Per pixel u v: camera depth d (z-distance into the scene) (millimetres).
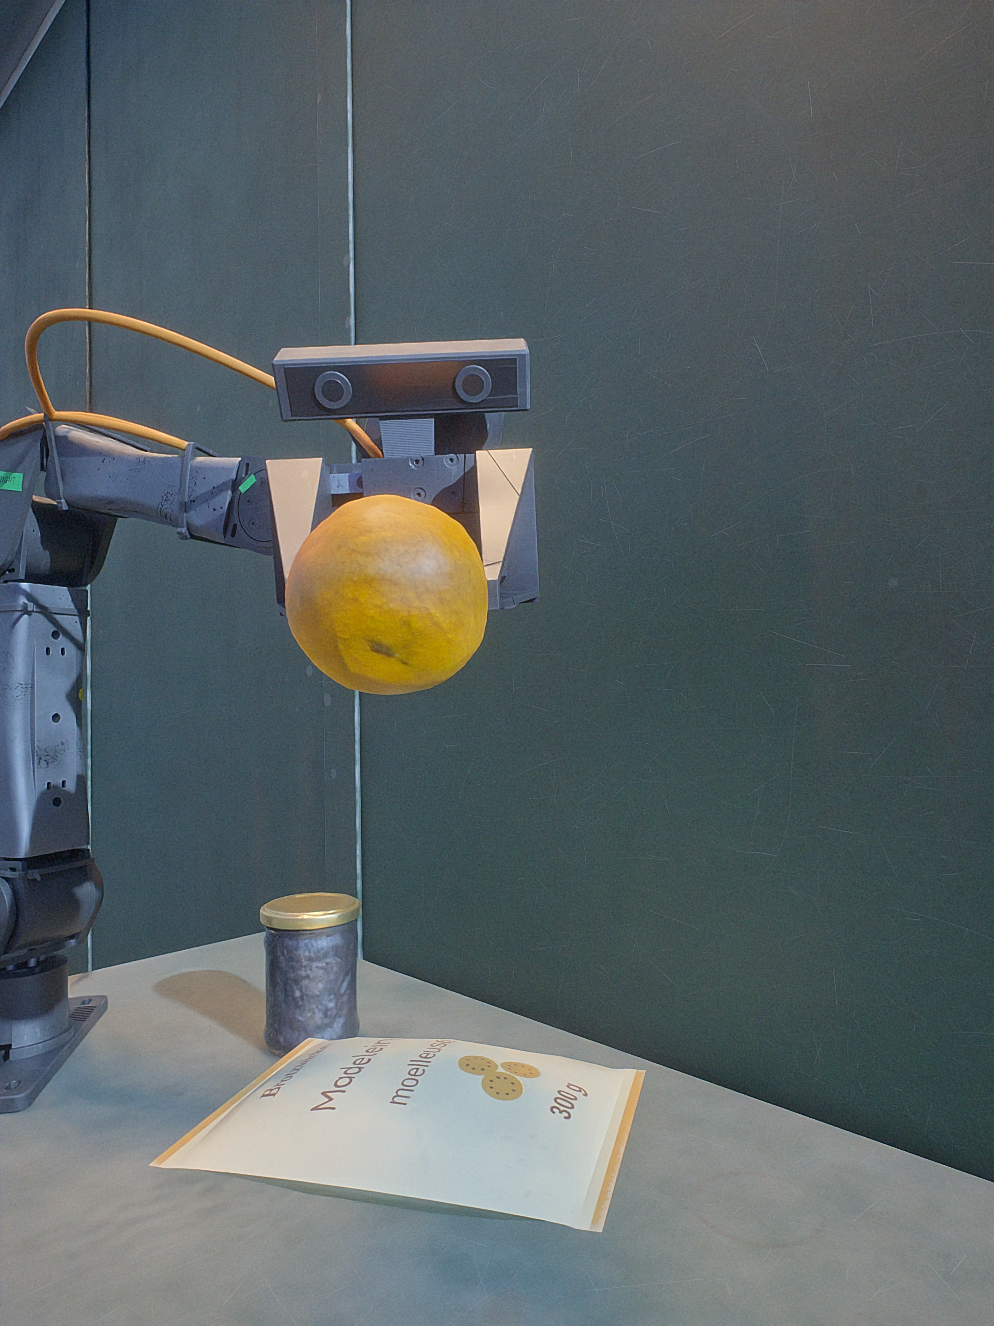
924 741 497
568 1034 669
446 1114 451
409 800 829
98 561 668
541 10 715
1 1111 555
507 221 741
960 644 484
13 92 1750
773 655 563
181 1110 557
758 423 572
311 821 950
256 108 1049
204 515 536
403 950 833
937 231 494
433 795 804
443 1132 440
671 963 617
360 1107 461
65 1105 567
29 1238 428
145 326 448
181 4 1200
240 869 1061
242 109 1074
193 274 1166
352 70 907
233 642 1079
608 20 665
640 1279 390
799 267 553
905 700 504
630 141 649
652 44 636
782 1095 556
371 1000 750
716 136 597
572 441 687
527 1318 367
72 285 1498
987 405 475
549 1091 480
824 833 538
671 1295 380
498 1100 465
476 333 768
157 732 1235
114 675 1349
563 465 694
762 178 572
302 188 974
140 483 560
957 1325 359
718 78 596
